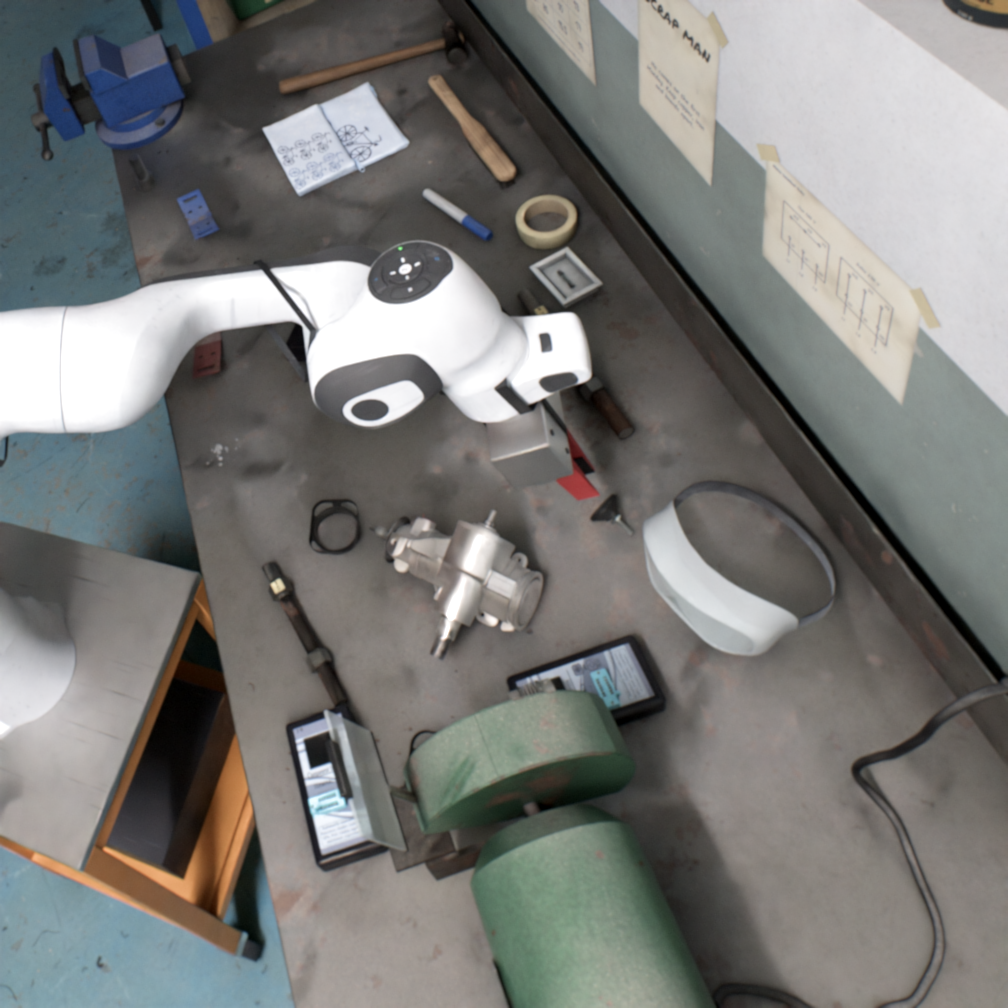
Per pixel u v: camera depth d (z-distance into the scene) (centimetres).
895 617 95.0
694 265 119.5
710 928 84.0
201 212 162.7
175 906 142.7
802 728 91.3
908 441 86.9
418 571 108.2
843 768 88.5
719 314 117.9
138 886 133.0
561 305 129.8
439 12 179.2
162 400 253.9
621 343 123.5
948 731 87.9
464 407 89.4
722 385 115.8
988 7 64.0
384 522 117.2
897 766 87.4
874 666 92.8
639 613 102.1
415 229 146.4
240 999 165.0
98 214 310.7
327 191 157.3
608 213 132.4
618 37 115.0
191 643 208.6
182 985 168.8
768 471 107.7
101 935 177.5
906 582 89.9
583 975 68.6
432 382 84.6
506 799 79.5
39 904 184.0
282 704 106.9
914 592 89.1
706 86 97.8
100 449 249.6
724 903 84.8
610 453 114.4
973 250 68.6
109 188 317.7
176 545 225.0
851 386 93.1
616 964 68.5
